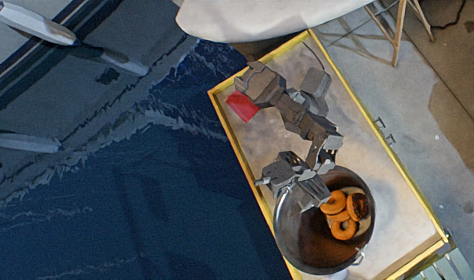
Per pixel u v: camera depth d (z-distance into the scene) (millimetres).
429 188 1882
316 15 1333
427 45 2176
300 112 577
